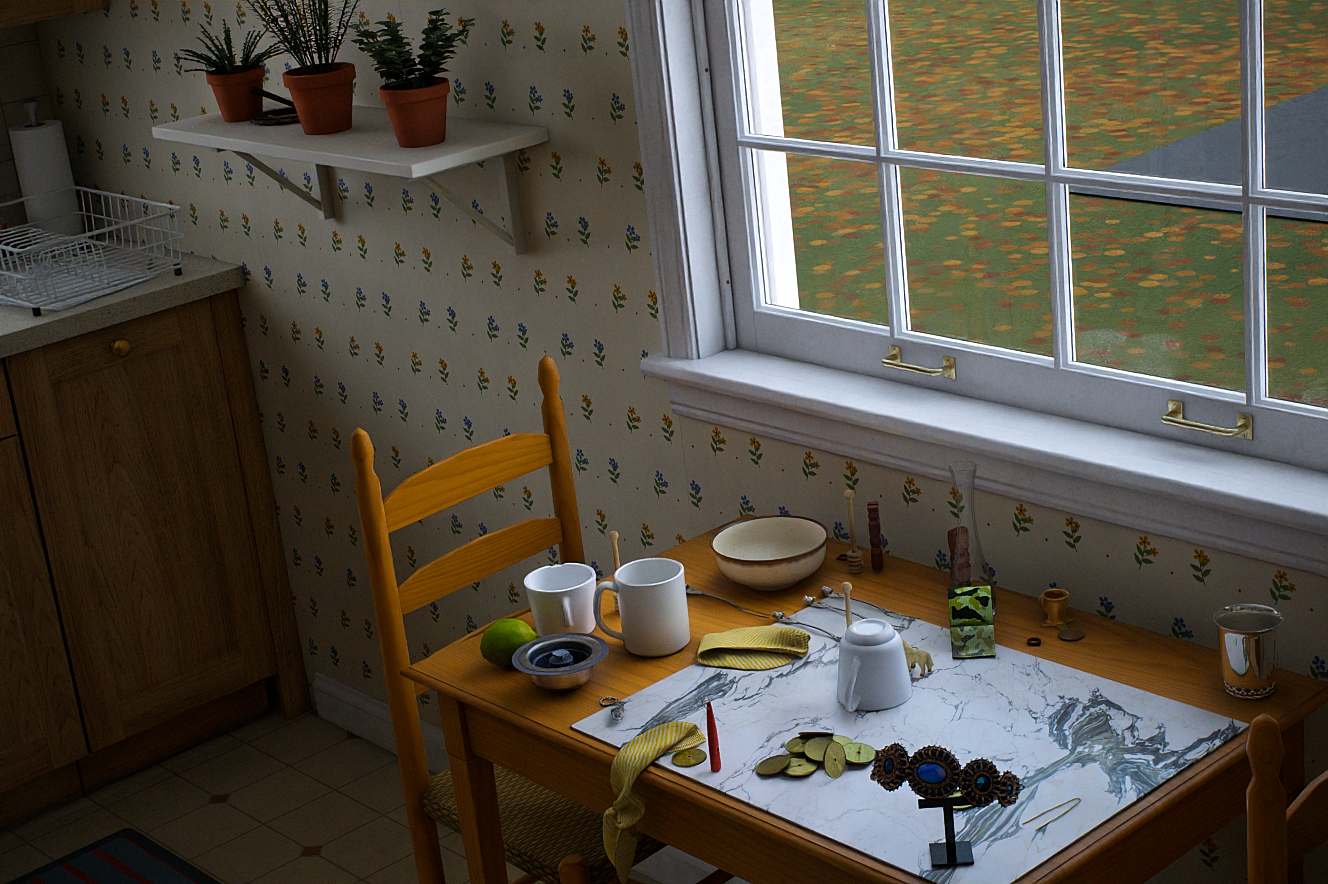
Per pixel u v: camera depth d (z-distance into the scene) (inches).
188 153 156.36
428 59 120.89
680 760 91.54
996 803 85.53
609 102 119.60
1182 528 98.11
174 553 157.29
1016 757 88.85
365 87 136.95
